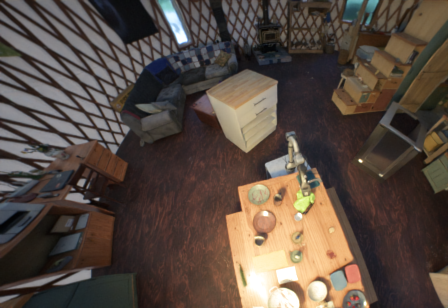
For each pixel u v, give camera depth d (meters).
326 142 2.506
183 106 2.922
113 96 2.302
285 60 3.760
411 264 1.673
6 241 1.095
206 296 1.612
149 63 2.695
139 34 2.260
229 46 2.879
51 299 0.934
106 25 2.011
